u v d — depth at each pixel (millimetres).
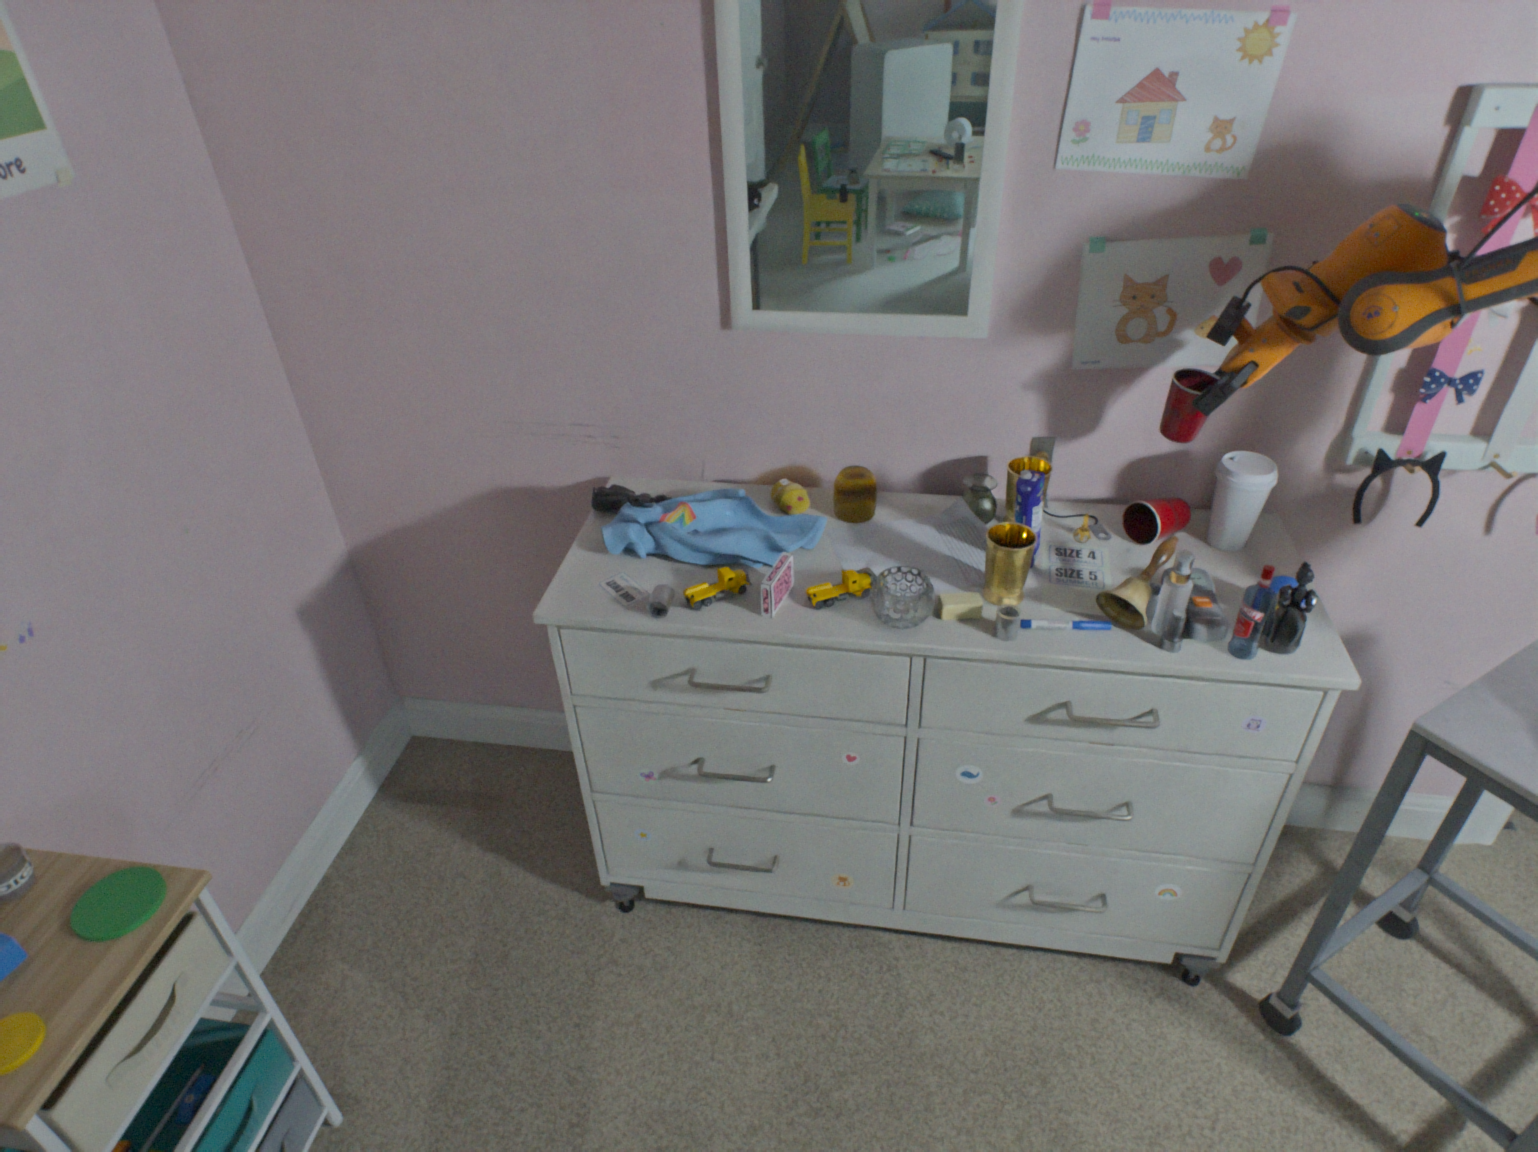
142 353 1572
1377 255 1241
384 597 2239
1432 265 1220
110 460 1525
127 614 1578
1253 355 1376
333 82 1578
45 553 1423
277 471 1920
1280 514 1748
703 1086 1742
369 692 2303
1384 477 1676
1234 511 1582
